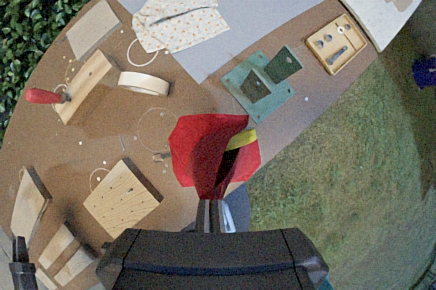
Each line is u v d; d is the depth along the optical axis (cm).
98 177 41.9
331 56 37.7
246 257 6.5
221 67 38.6
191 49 37.4
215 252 6.8
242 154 33.7
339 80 39.1
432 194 131.9
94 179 41.9
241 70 38.3
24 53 31.2
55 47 35.4
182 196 42.9
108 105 39.2
